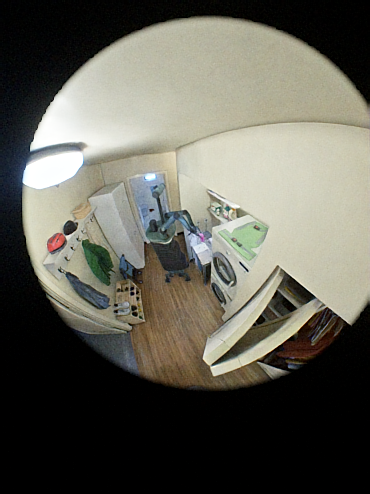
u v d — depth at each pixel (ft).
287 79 0.215
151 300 4.919
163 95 0.419
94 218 4.198
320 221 0.656
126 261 6.193
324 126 0.445
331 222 0.565
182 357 2.106
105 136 0.844
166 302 4.994
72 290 1.260
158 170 7.857
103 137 0.850
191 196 6.022
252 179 1.314
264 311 2.773
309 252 0.756
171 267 6.083
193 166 3.070
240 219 4.221
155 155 7.283
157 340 2.733
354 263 0.342
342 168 0.427
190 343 2.879
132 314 3.192
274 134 0.876
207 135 1.857
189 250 7.628
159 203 4.527
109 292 3.190
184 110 0.682
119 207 5.308
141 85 0.281
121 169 6.364
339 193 0.484
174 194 9.317
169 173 8.392
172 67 0.215
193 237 6.817
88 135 0.600
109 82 0.176
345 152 0.373
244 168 1.392
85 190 3.627
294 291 1.789
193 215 6.586
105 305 2.124
